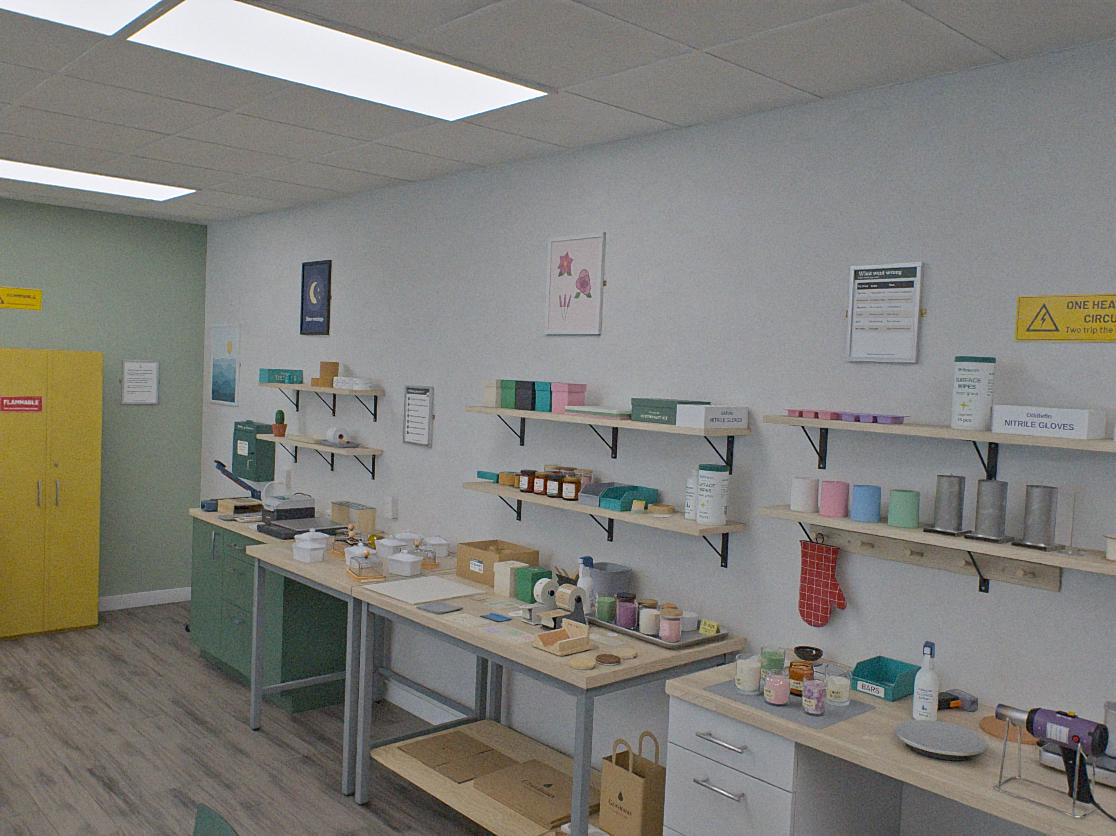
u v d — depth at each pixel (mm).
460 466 4737
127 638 6126
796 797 2616
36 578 6045
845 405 3159
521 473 4043
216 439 6931
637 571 3854
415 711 5009
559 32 2698
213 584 5524
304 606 4957
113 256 6633
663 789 3302
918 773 2311
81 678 5345
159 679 5386
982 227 2823
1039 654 2706
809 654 3120
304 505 5338
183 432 7035
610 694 3968
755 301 3425
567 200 4157
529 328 4347
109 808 3846
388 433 5225
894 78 2971
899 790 2998
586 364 4071
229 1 2538
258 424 6184
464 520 4714
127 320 6723
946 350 2905
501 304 4496
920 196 2965
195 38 2849
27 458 5965
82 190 5762
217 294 6914
